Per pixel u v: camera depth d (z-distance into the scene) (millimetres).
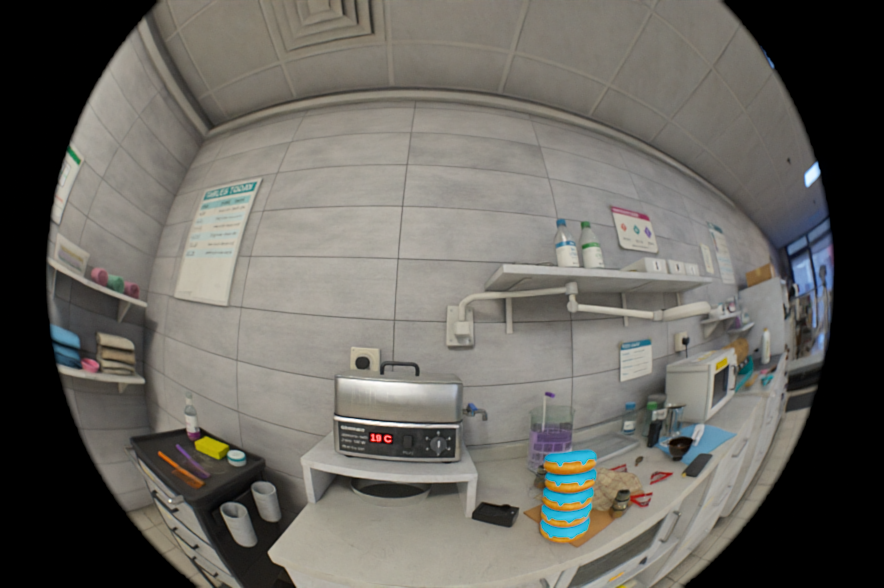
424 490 443
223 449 386
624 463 408
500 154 951
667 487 215
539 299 784
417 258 796
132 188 442
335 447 394
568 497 242
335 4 511
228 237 759
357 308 738
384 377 473
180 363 597
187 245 732
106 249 312
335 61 845
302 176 866
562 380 711
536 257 826
